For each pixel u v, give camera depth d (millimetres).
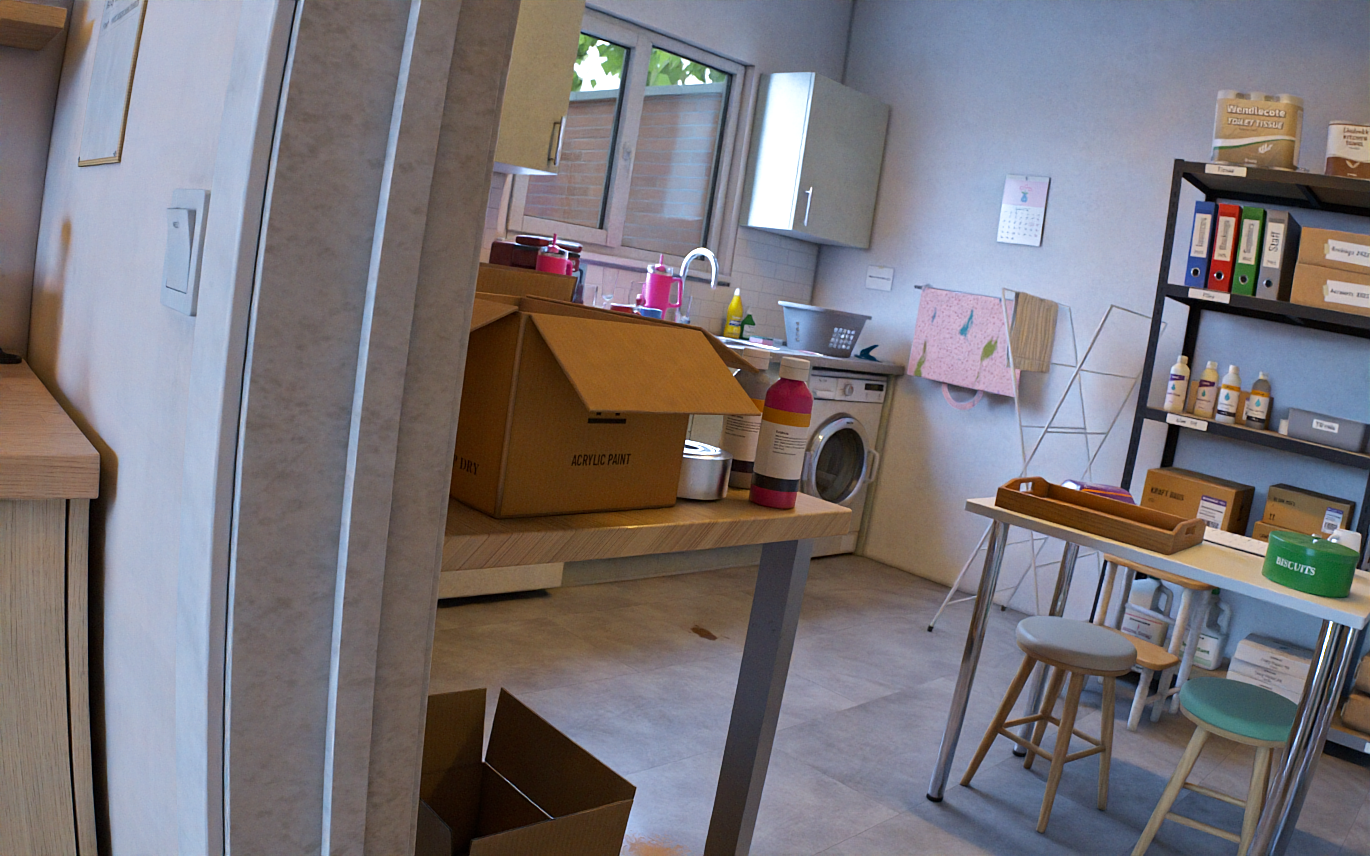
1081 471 3892
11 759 785
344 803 625
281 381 557
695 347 970
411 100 562
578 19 3344
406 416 618
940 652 3423
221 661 569
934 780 2282
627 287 4154
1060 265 3974
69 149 1061
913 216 4519
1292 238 3080
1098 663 2137
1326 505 2904
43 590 789
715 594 3754
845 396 4385
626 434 959
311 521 587
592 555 897
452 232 613
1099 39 3810
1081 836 2152
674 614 3449
